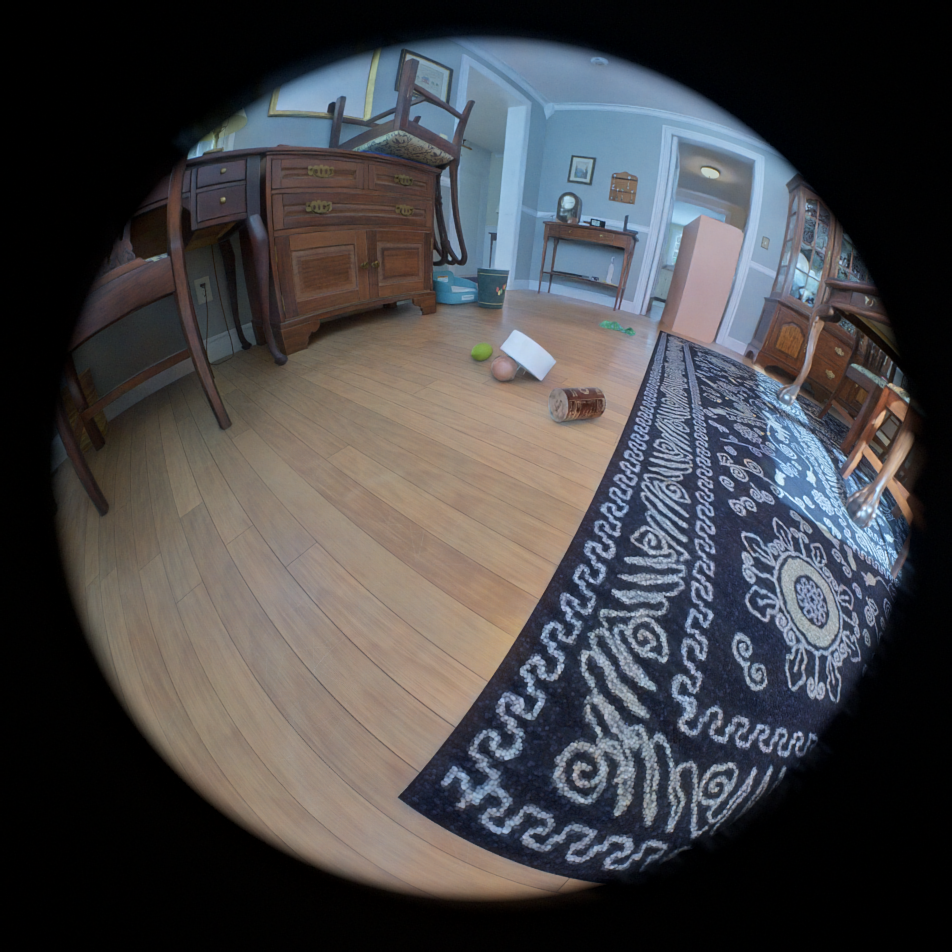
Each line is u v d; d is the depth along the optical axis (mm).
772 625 266
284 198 598
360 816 129
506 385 773
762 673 217
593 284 2640
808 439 789
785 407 1049
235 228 598
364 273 1041
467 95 1462
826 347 1251
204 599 258
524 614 308
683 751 171
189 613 237
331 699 214
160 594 239
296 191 614
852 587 274
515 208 2174
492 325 1328
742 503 464
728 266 1554
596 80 916
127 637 169
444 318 1399
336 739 185
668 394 851
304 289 867
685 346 1614
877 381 516
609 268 2339
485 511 426
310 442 525
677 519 426
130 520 308
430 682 244
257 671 216
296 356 919
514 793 160
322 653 249
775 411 953
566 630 290
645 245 2118
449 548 372
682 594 321
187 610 239
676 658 255
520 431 599
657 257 2146
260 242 567
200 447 488
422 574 339
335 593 306
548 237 2325
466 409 655
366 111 740
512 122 1583
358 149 730
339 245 882
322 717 198
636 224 2032
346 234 874
